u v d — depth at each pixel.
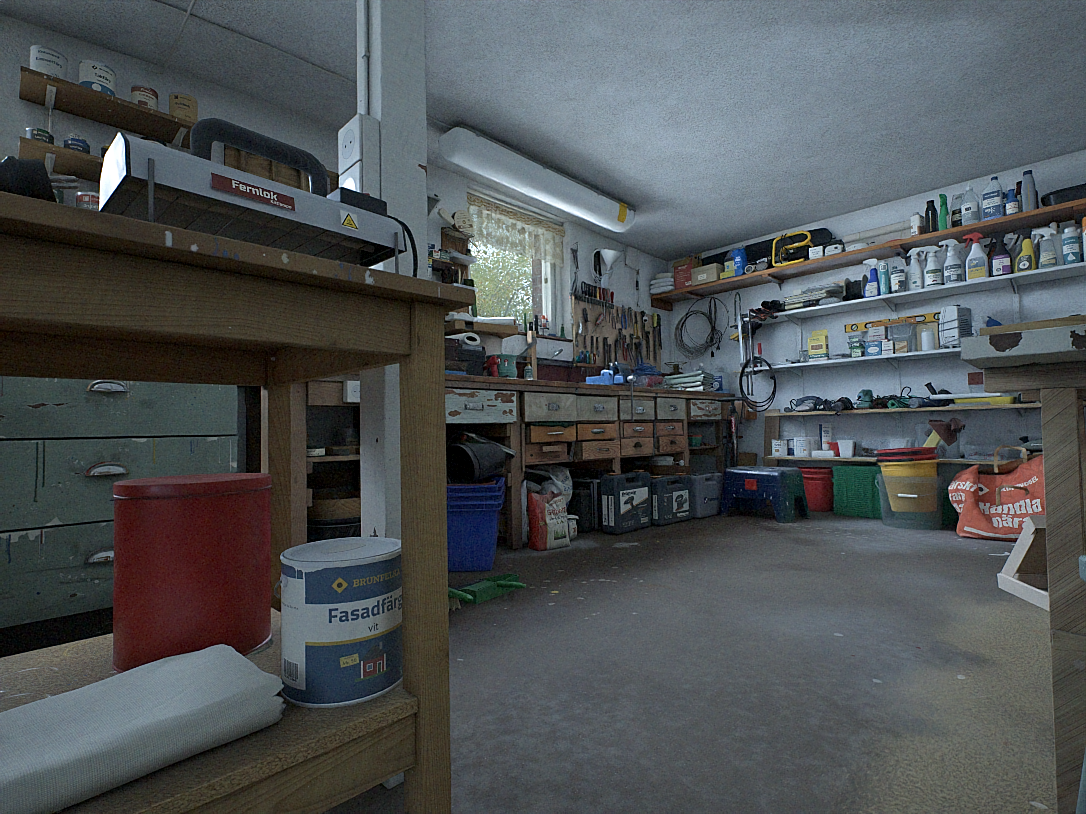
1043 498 2.685
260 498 0.881
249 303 0.581
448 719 0.719
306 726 0.631
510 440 2.805
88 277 0.488
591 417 3.229
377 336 0.683
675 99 2.582
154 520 0.781
